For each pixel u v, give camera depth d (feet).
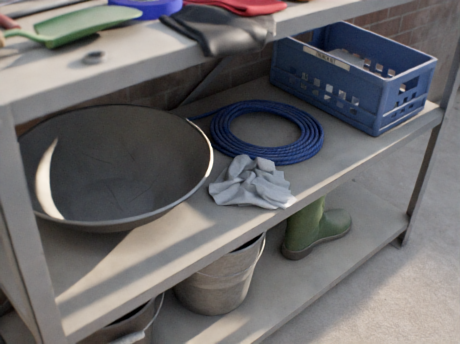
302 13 2.798
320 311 5.243
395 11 6.717
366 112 4.458
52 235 3.311
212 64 4.889
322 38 5.448
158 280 3.072
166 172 3.743
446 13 7.813
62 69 2.083
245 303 4.771
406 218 5.886
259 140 4.372
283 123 4.621
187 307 4.643
